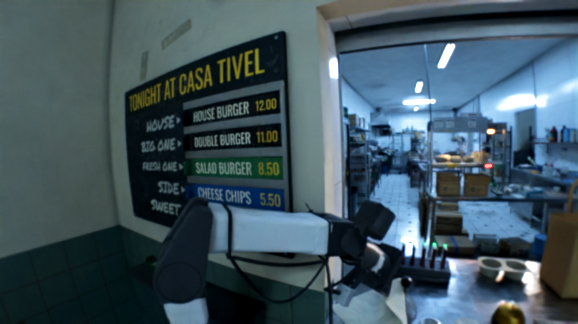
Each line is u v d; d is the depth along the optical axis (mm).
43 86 719
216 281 732
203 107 637
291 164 554
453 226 2475
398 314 445
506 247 1834
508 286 592
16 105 632
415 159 6589
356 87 6347
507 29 429
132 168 884
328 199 548
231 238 278
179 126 703
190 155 676
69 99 827
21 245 645
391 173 9638
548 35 383
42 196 735
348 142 3104
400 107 10032
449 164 2040
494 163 1848
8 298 573
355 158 5098
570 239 467
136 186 882
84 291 859
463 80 5035
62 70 783
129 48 871
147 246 936
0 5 524
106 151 1010
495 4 387
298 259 573
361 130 6356
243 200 602
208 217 254
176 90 697
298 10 501
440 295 634
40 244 712
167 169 756
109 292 973
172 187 752
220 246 275
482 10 422
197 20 656
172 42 720
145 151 818
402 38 558
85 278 873
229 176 615
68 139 837
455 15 485
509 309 413
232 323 544
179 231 244
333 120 583
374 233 406
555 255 523
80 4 800
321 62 506
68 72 809
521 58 3169
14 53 600
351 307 601
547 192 1659
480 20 457
